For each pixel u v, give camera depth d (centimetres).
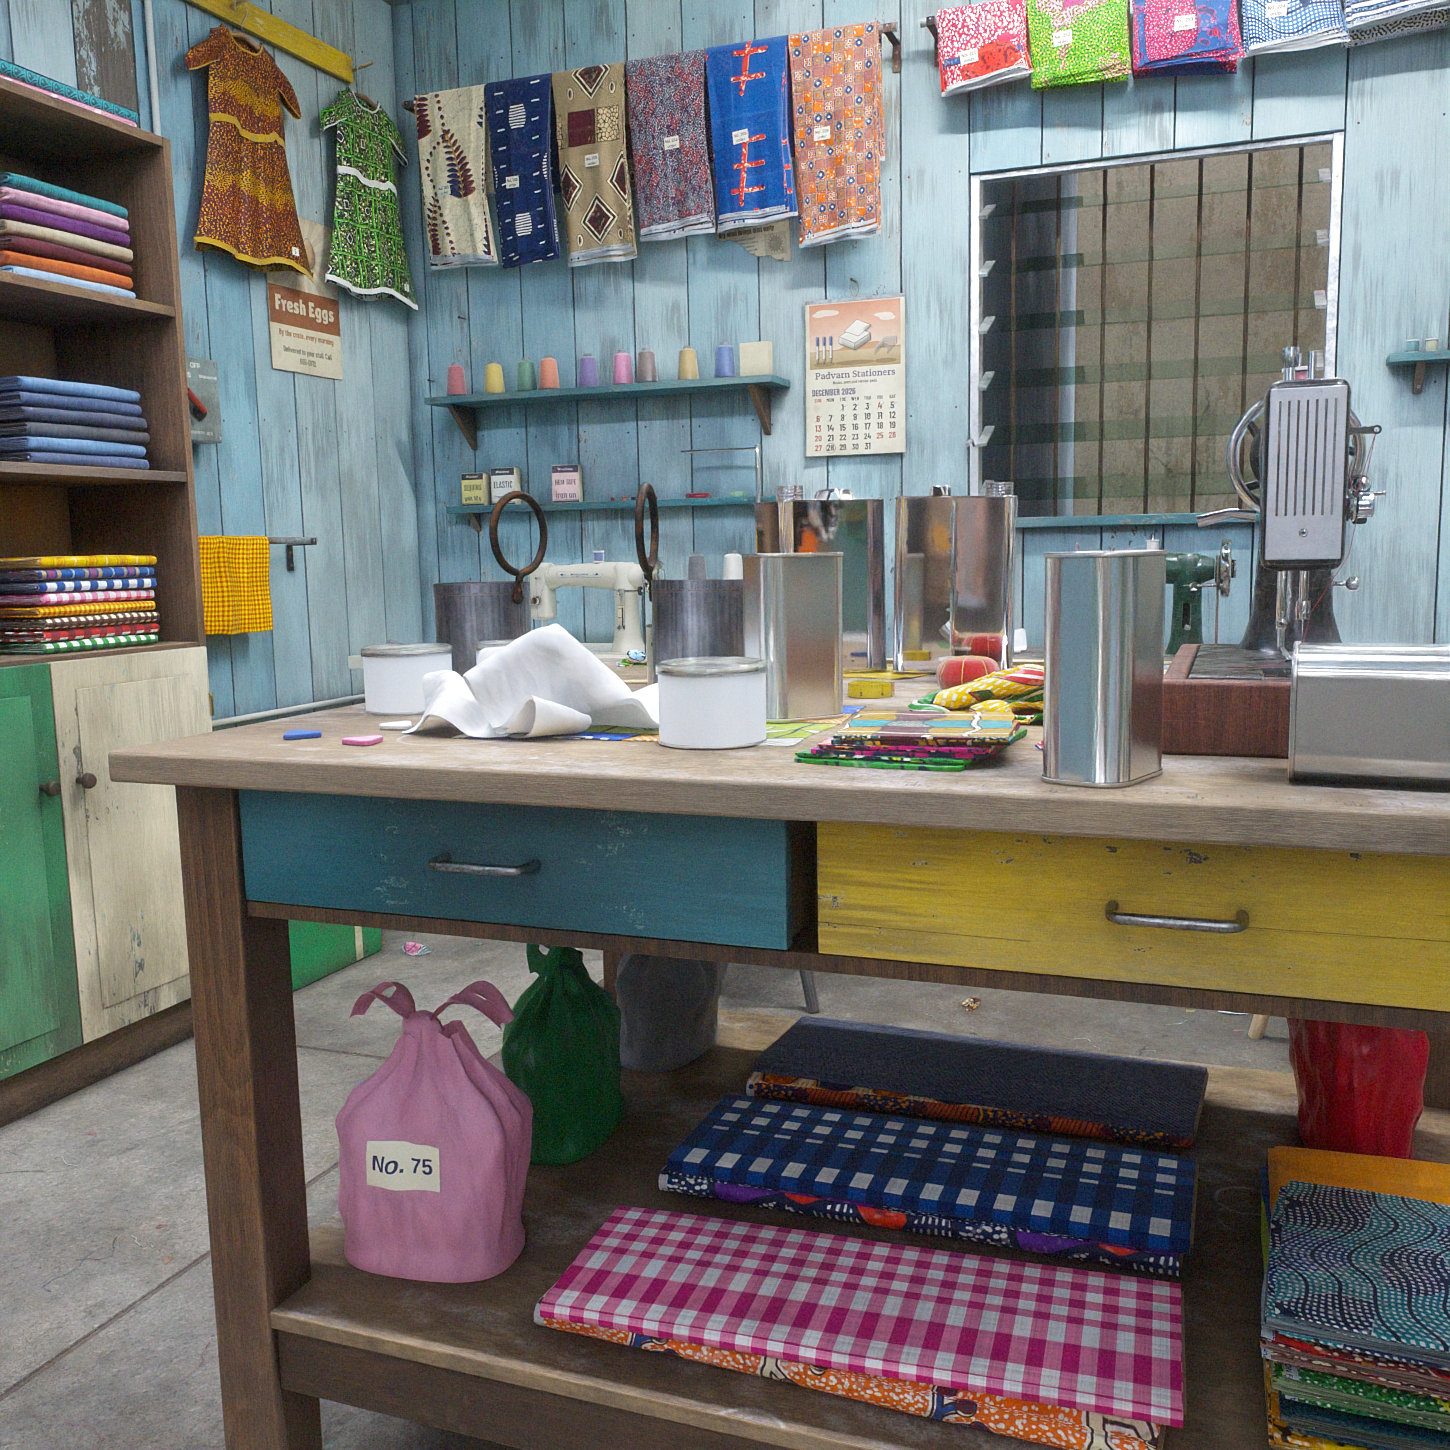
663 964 193.3
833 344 368.1
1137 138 335.3
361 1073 270.2
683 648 150.6
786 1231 139.3
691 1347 123.7
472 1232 137.9
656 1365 124.0
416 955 347.9
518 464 408.9
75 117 255.9
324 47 372.3
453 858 119.4
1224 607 342.4
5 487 281.5
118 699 265.1
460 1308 134.0
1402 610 328.2
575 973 172.1
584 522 403.6
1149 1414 110.2
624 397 391.5
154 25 317.3
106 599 269.8
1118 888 98.9
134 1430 161.0
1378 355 322.8
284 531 365.6
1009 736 110.3
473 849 118.6
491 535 161.2
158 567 289.9
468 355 410.2
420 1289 137.6
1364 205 319.8
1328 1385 108.0
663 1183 156.7
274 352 358.8
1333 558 110.3
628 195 372.9
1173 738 111.5
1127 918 95.4
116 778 126.4
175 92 324.0
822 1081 182.7
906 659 184.2
